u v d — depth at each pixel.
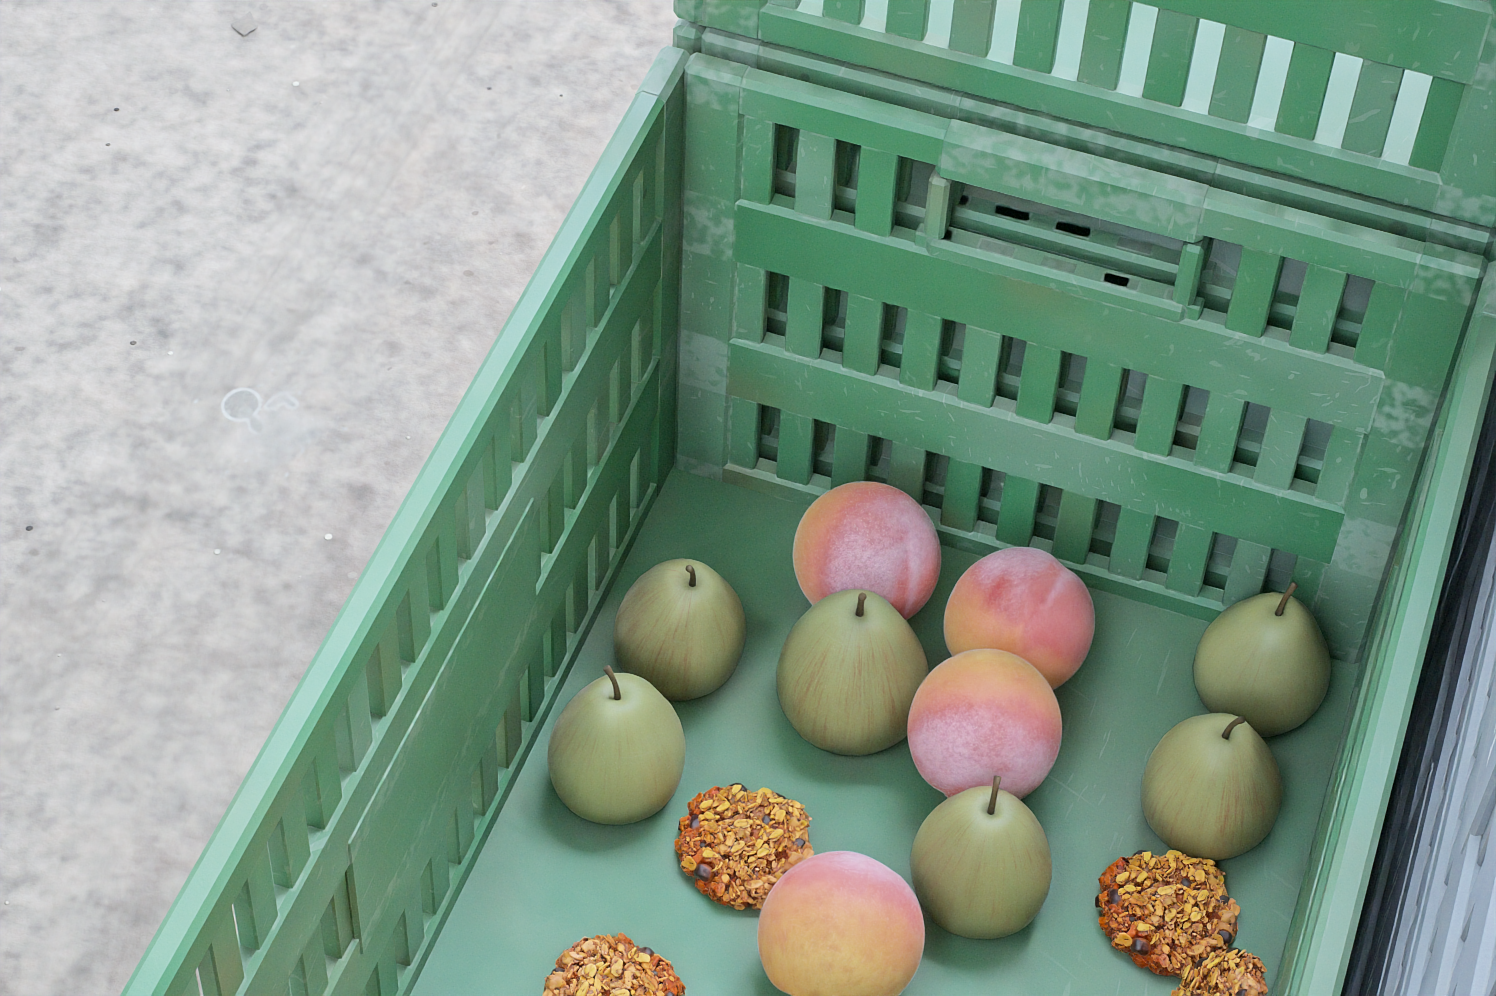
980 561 1.426
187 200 2.279
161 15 2.423
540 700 1.413
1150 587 1.480
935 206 1.337
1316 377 1.334
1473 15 1.192
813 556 1.429
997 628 1.395
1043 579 1.403
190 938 1.018
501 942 1.343
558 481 1.330
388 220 2.272
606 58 2.408
